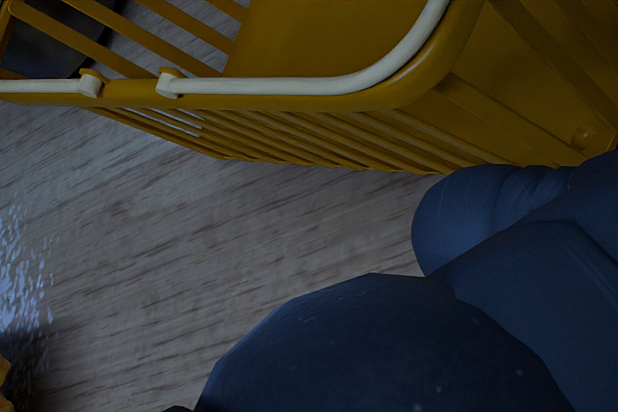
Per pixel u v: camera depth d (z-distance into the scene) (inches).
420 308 2.36
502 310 2.39
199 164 15.15
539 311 2.37
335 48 13.86
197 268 14.38
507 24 12.05
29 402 15.88
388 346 2.27
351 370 2.25
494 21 12.20
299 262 13.14
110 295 15.47
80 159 17.27
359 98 8.57
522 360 2.31
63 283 16.37
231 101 9.70
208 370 13.55
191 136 13.06
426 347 2.27
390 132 10.07
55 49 17.27
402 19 13.22
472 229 4.65
